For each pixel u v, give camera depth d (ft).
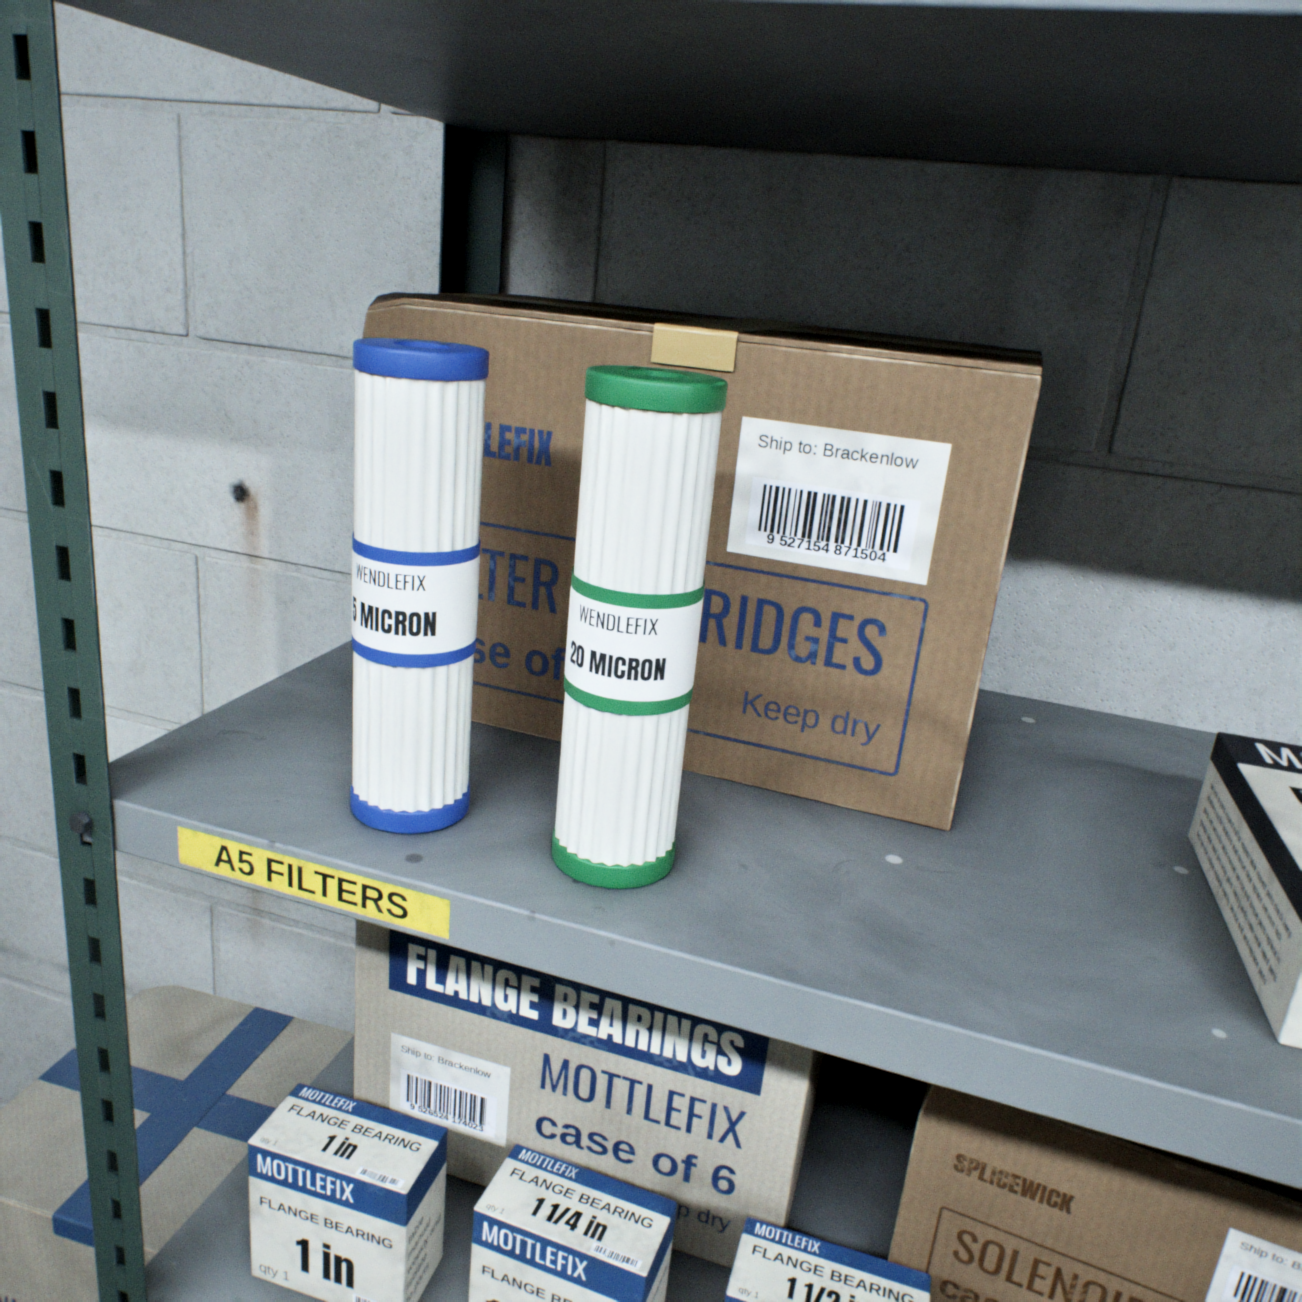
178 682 3.808
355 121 3.054
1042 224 2.582
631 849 1.793
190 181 3.254
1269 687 2.712
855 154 2.623
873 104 1.884
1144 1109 1.488
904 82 1.658
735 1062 2.422
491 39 1.629
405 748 1.869
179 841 1.910
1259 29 1.171
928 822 2.109
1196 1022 1.605
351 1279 2.378
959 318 2.696
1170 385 2.594
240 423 3.432
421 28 1.596
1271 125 1.726
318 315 3.244
